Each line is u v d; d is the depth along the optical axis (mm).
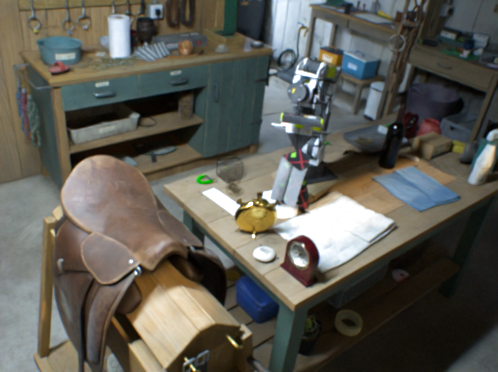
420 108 3973
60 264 1341
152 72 2858
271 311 2020
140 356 1206
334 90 1752
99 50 2946
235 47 3301
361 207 1786
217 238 1626
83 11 2883
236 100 3393
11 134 3004
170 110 3399
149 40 3168
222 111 3360
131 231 1287
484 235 3154
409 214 1835
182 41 3031
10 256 2558
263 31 5946
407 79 4471
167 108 3424
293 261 1458
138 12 3109
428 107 3928
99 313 1177
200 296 1267
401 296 2252
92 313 1194
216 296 1466
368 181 2021
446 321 2462
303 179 1701
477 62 3502
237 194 1838
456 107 4244
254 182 1925
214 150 3493
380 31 4162
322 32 5211
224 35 3362
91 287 1240
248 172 1988
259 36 5873
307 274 1426
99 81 2668
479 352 2309
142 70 2802
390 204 1883
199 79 3100
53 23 2846
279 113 4554
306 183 1725
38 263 2534
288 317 1534
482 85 3466
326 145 2274
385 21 4265
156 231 1266
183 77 3012
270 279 1454
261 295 1999
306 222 1703
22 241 2668
